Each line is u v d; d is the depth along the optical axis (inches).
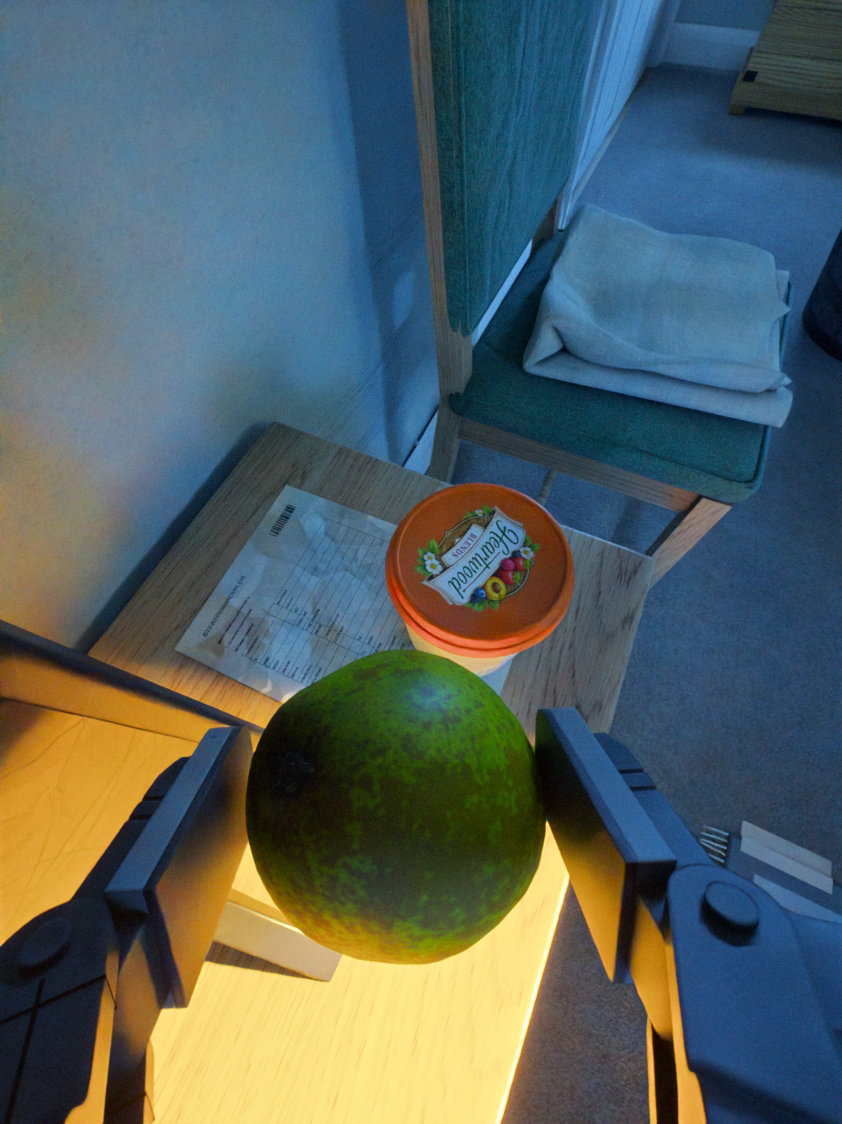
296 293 18.36
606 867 2.47
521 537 10.70
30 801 4.16
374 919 2.62
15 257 9.70
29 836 4.33
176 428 15.44
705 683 34.81
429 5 12.55
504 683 13.56
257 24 12.57
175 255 13.01
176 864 2.45
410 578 10.34
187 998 2.48
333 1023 10.30
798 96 70.79
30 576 12.73
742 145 71.17
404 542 10.77
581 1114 24.81
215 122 12.57
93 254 11.06
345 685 3.11
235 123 13.12
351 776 2.65
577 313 20.98
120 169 10.88
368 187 19.99
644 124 75.50
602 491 43.05
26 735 3.83
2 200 9.16
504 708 3.52
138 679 5.46
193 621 14.81
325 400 23.58
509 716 3.48
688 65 85.46
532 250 30.66
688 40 83.23
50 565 13.15
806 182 65.70
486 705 3.29
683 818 30.90
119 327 12.34
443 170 15.69
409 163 22.23
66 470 12.52
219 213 13.78
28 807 4.17
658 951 2.09
